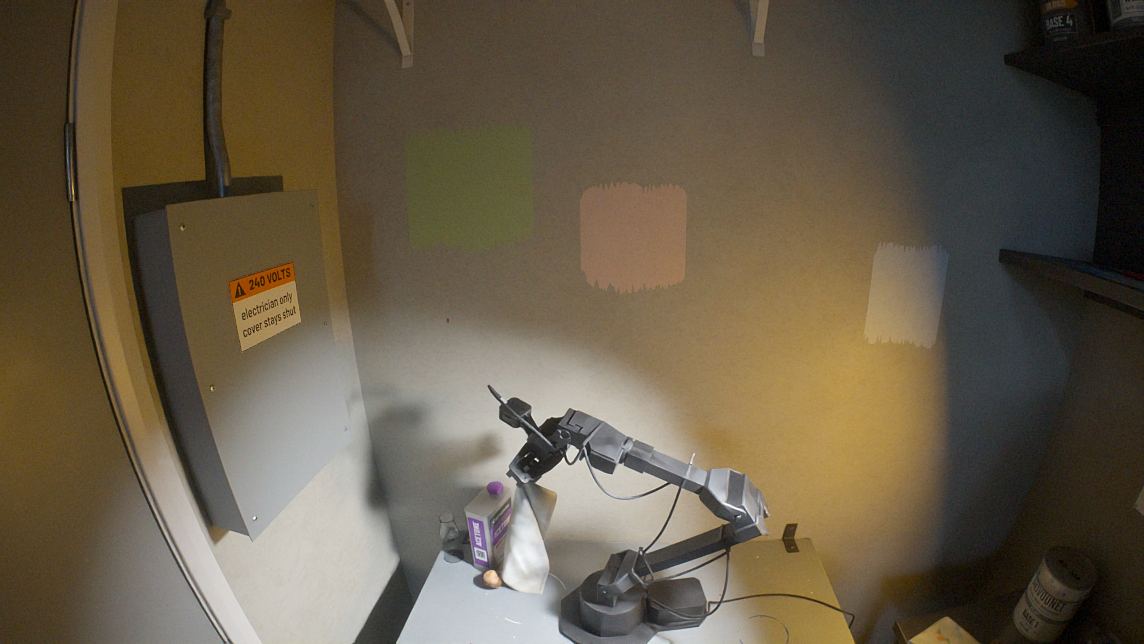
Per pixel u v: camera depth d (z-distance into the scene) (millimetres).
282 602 700
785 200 839
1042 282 797
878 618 1137
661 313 932
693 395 975
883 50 718
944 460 959
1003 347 858
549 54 805
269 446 612
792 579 928
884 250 839
